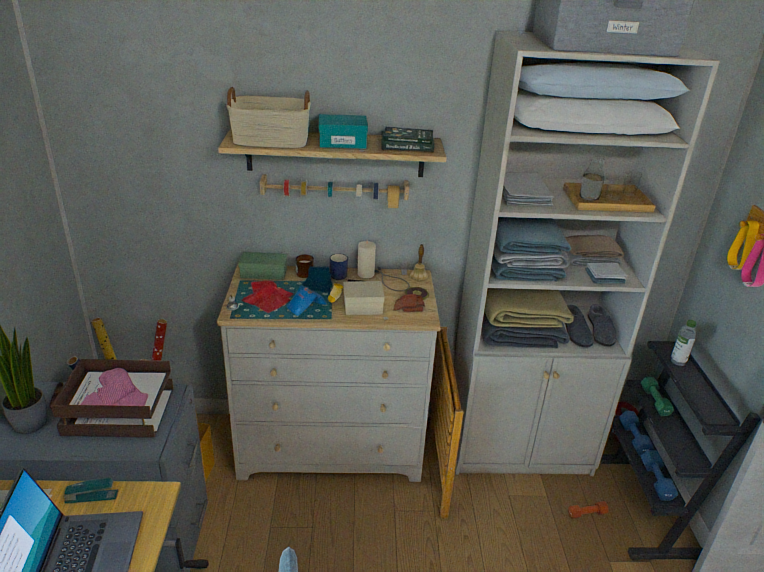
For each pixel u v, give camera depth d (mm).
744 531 2419
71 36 2386
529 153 2661
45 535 1746
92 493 1935
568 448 2983
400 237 2867
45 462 2100
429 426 3333
